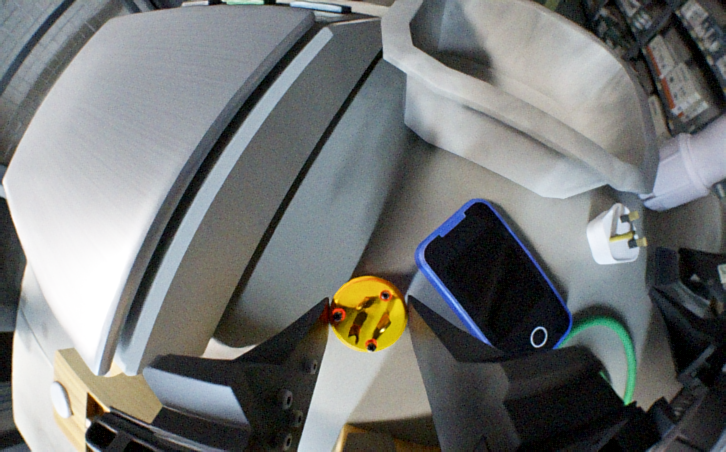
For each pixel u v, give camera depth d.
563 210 0.159
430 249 0.147
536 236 0.157
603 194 0.157
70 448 0.136
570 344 0.135
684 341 0.082
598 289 0.141
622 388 0.116
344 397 0.145
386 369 0.148
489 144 0.140
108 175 0.086
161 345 0.098
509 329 0.131
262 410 0.053
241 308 0.165
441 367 0.072
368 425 0.139
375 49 0.179
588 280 0.144
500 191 0.167
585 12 1.478
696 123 0.566
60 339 0.170
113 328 0.072
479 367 0.050
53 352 0.167
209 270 0.117
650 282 0.133
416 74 0.105
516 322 0.132
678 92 0.529
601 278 0.143
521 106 0.095
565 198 0.161
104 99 0.101
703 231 0.128
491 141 0.137
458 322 0.150
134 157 0.086
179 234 0.092
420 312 0.097
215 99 0.087
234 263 0.139
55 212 0.087
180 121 0.087
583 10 1.487
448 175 0.174
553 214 0.159
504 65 0.173
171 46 0.103
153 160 0.084
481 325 0.134
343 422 0.141
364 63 0.174
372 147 0.183
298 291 0.164
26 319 0.182
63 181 0.091
